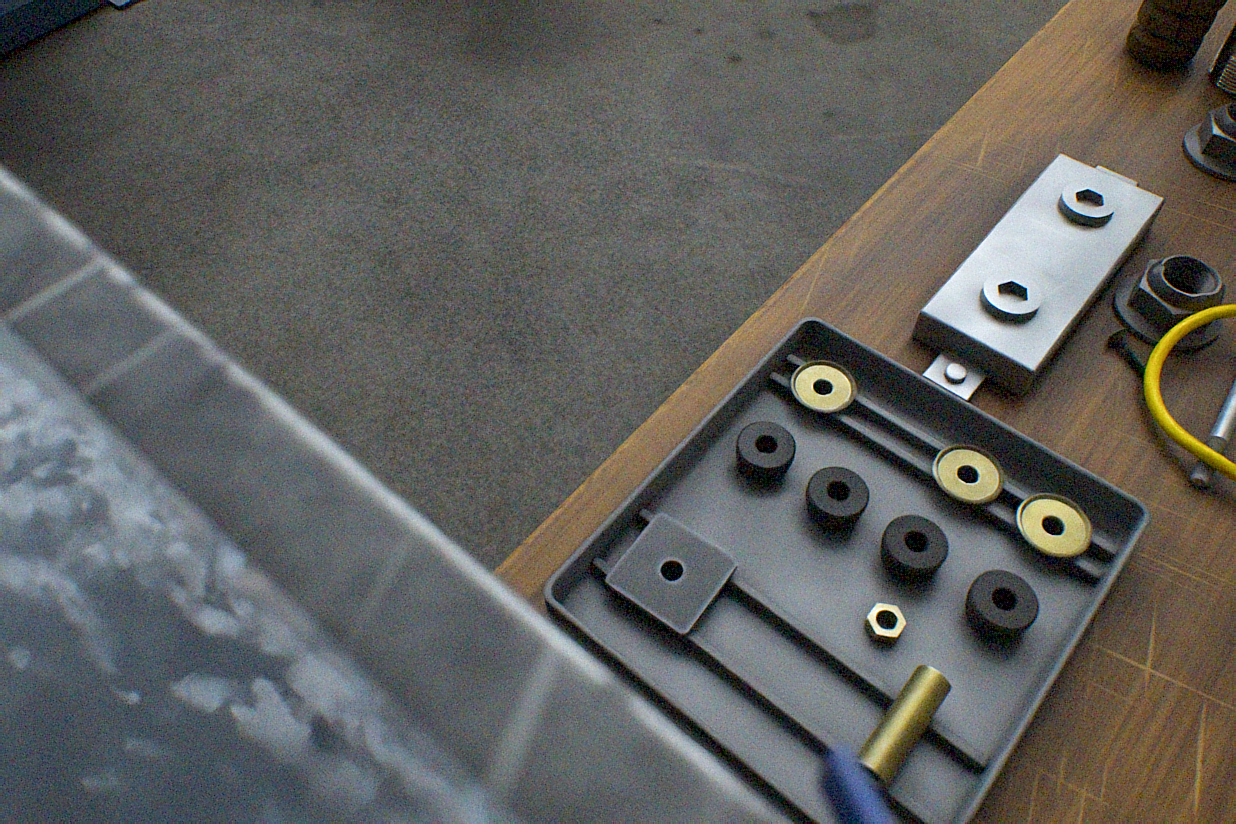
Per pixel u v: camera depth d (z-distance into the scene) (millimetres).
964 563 389
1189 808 335
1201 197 516
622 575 378
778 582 386
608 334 1279
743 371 454
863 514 403
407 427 1197
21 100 1619
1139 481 413
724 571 378
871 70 1607
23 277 112
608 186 1453
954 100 1554
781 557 393
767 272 1338
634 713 80
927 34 1663
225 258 1383
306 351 1275
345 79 1630
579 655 83
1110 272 459
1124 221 479
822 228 1387
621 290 1325
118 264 113
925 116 1531
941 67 1607
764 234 1383
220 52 1687
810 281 487
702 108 1558
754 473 405
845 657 360
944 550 376
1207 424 429
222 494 94
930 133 1506
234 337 1293
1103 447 424
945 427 427
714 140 1510
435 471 1158
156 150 1531
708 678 363
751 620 377
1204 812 334
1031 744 349
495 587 87
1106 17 617
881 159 1473
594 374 1239
